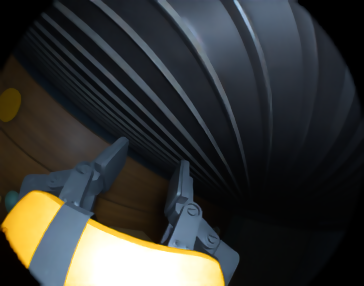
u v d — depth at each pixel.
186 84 0.169
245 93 0.134
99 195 0.286
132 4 0.064
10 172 0.083
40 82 0.312
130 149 0.852
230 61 0.106
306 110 0.085
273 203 0.552
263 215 1.228
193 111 0.208
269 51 0.068
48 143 0.178
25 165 0.125
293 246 0.911
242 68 0.106
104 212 0.293
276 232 1.338
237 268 1.319
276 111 0.125
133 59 0.157
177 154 0.475
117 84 0.220
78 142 0.240
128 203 0.356
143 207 0.401
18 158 0.108
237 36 0.074
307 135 0.113
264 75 0.088
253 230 1.669
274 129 0.153
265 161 0.229
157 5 0.060
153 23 0.090
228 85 0.137
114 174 0.084
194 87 0.169
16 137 0.101
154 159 0.797
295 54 0.050
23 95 0.099
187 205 0.066
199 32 0.087
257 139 0.199
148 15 0.079
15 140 0.099
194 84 0.164
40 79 0.306
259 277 0.917
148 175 0.411
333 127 0.062
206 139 0.296
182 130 0.289
